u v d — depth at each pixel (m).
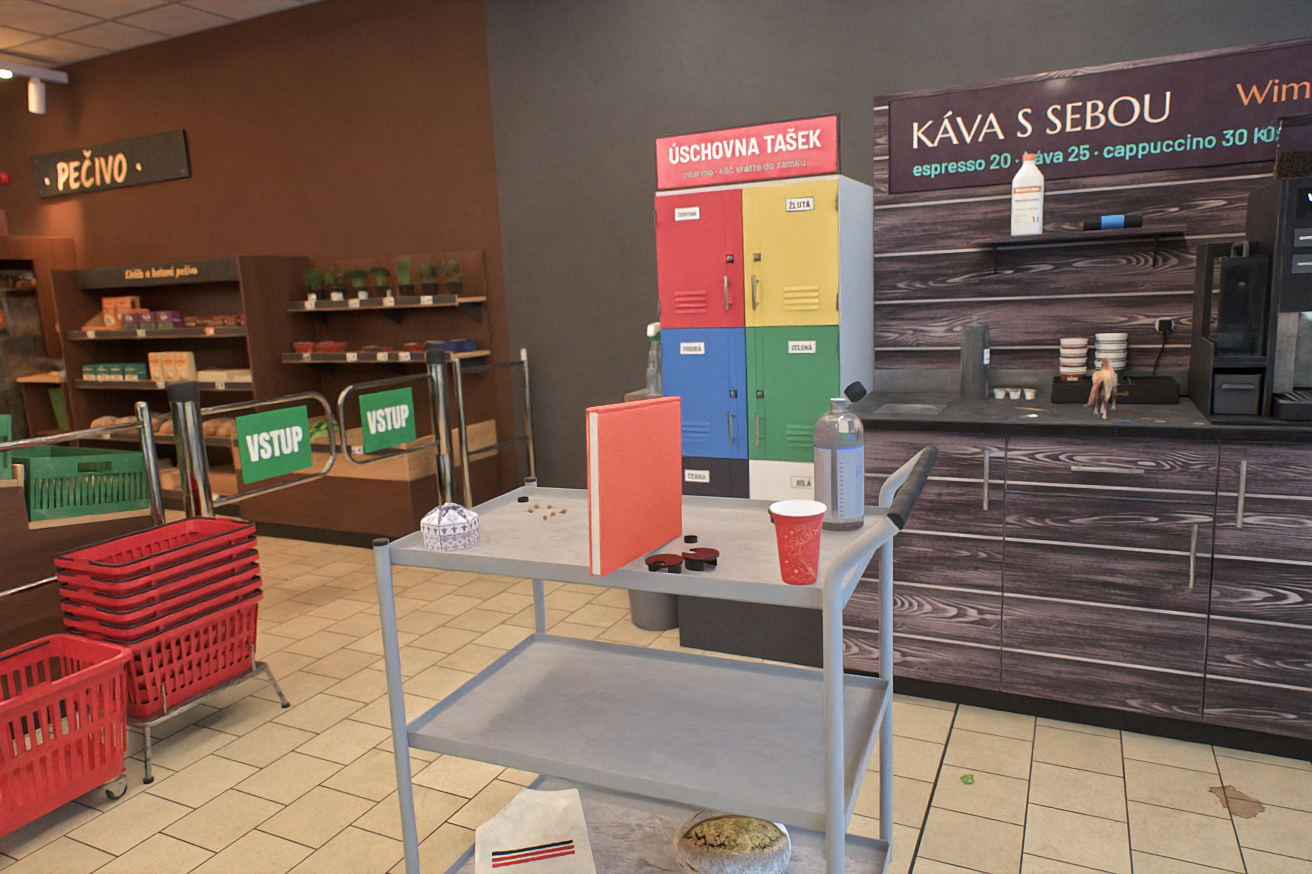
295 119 5.277
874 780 2.277
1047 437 2.358
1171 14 3.283
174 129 5.753
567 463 4.832
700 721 1.518
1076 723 2.519
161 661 2.505
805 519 1.191
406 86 4.877
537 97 4.525
